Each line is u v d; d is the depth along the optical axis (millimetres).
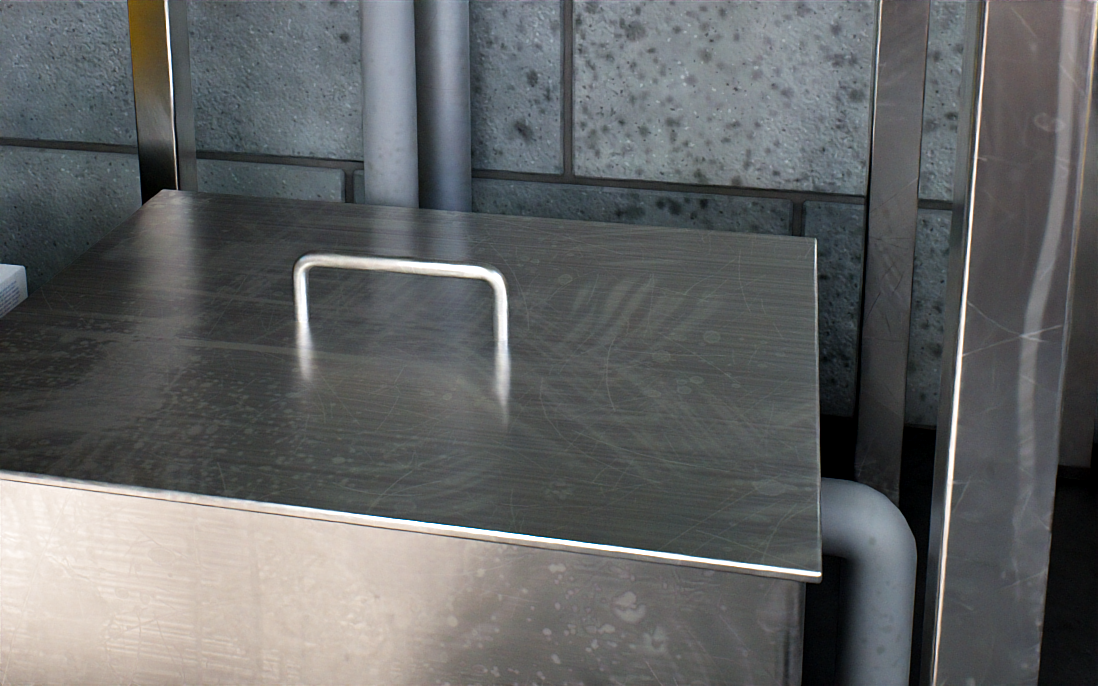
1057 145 437
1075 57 430
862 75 1142
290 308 821
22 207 1353
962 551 475
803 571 576
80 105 1312
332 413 703
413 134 1035
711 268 870
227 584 649
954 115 1132
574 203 1225
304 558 636
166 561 654
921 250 1165
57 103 1317
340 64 1244
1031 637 477
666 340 777
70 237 1348
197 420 698
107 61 1295
